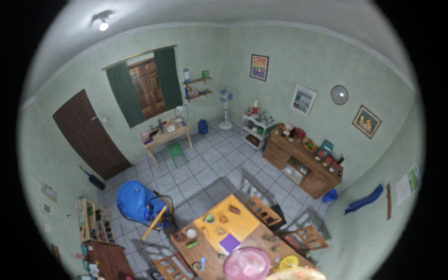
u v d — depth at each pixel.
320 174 1.413
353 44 0.456
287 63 1.498
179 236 0.791
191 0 0.593
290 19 0.869
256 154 2.643
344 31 0.403
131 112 1.723
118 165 2.055
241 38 1.866
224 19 1.400
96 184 1.521
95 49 0.691
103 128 1.475
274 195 1.890
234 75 2.615
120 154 1.983
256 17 1.141
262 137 2.314
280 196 1.859
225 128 3.309
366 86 0.589
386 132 0.443
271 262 0.635
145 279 0.598
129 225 1.321
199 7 0.808
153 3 0.454
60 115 0.615
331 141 1.412
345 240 0.446
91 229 0.663
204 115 3.101
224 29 1.907
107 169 1.849
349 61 0.658
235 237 0.896
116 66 1.121
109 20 0.347
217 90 2.894
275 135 1.962
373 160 0.713
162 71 1.712
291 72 1.532
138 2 0.334
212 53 2.169
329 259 0.416
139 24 0.840
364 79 0.575
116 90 1.320
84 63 0.667
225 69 2.647
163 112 2.274
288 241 0.942
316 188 1.551
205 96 2.765
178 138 2.945
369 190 0.575
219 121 3.618
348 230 0.528
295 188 1.936
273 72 1.805
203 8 0.854
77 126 1.005
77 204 0.690
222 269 0.630
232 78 2.720
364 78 0.569
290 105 1.727
